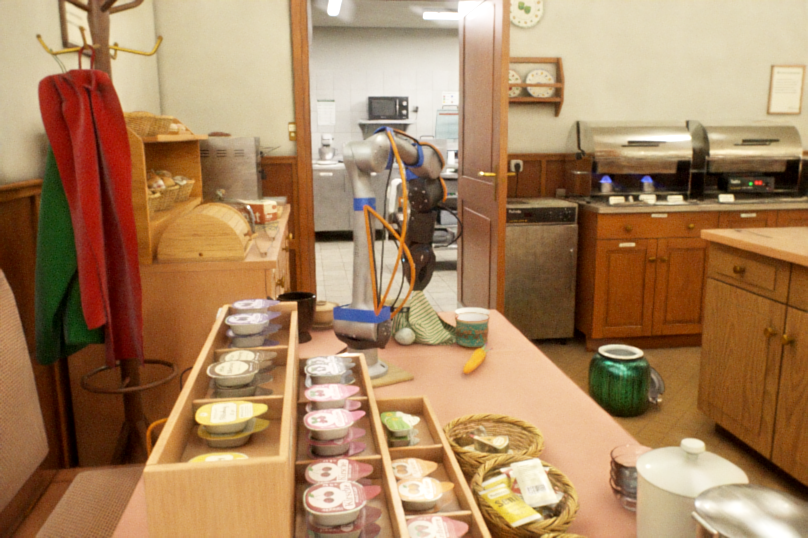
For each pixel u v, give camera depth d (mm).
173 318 2295
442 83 8454
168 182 2793
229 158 3631
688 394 3331
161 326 2295
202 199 3339
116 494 1535
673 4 4282
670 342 4042
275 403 704
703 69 4391
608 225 3776
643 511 808
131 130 2159
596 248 3793
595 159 3909
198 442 657
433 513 786
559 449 1115
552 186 4391
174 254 2260
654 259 3820
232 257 2290
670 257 3869
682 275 3901
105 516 1446
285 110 4071
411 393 1361
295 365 859
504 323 1855
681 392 3357
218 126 4035
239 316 912
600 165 3945
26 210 2030
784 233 2695
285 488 539
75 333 1885
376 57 8282
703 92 4420
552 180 4383
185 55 3934
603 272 3825
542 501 834
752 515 649
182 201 3088
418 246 1636
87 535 1377
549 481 943
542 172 4348
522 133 4303
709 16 4329
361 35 8208
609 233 3785
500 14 3211
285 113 4075
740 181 4053
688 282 3915
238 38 3957
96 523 1420
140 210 2204
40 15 2205
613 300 3870
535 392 1362
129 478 1610
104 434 2338
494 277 3476
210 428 638
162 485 524
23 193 1974
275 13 3959
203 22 3914
